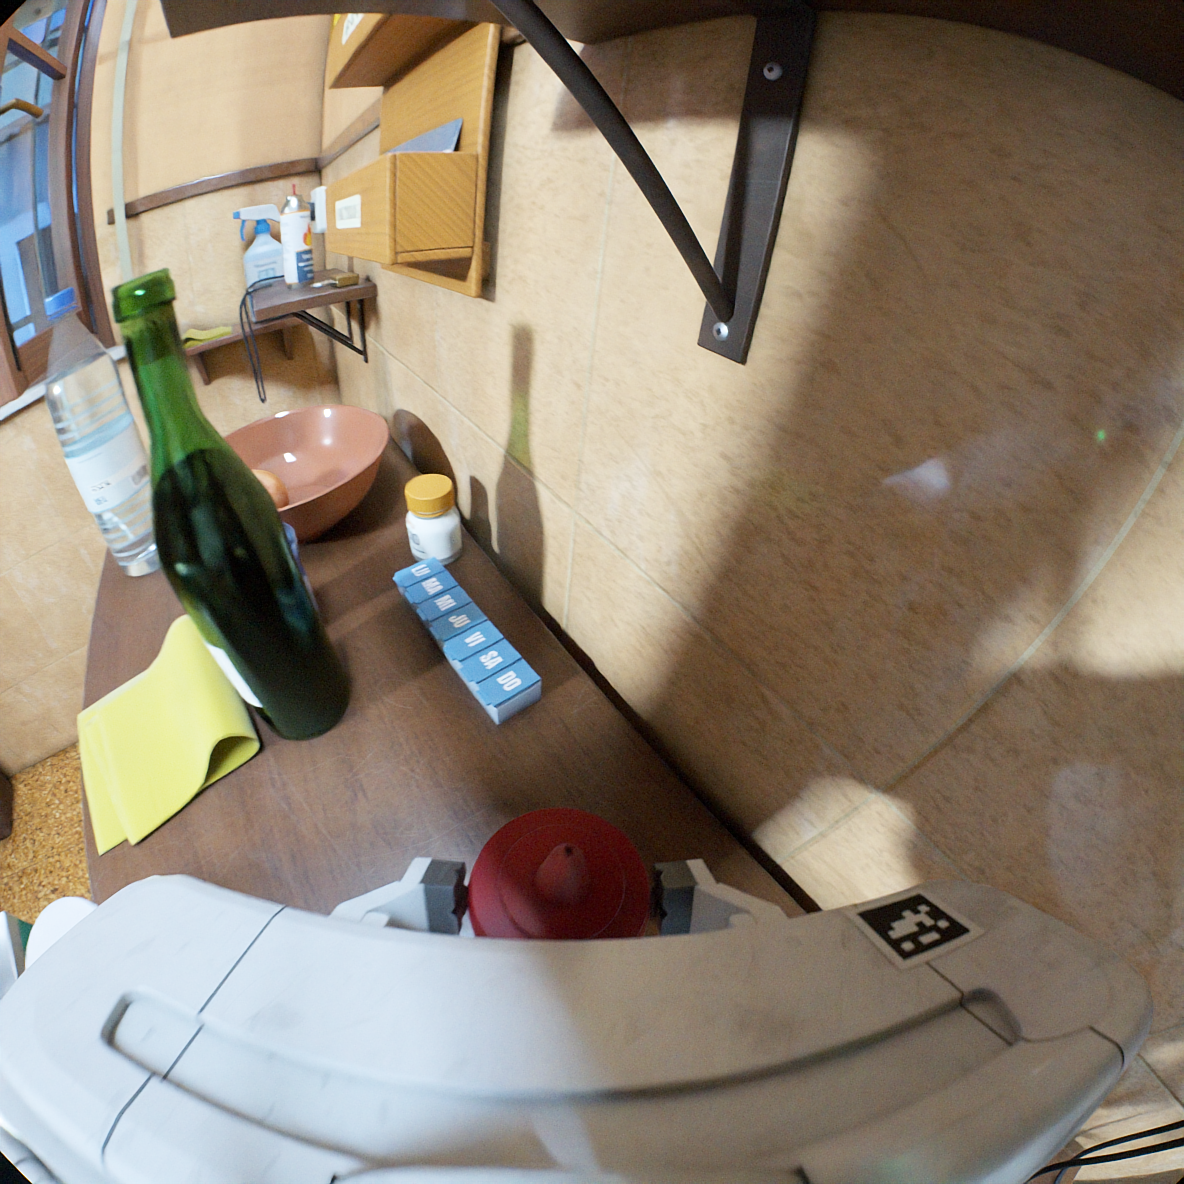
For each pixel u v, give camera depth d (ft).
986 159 0.227
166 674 0.920
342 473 1.638
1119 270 0.183
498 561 1.565
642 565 0.927
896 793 0.602
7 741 2.126
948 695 0.494
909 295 0.368
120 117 0.801
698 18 0.314
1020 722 0.415
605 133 0.300
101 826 0.631
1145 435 0.226
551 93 0.570
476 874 0.362
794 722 0.739
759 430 0.598
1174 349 0.170
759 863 0.969
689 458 0.722
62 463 1.908
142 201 1.355
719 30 0.321
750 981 0.204
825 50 0.262
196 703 0.835
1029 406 0.317
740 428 0.622
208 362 2.422
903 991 0.169
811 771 0.741
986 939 0.187
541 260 0.804
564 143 0.615
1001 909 0.204
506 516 1.375
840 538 0.560
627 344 0.726
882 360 0.426
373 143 1.250
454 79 0.646
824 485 0.551
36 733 2.426
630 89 0.466
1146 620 0.266
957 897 0.240
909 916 0.236
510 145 0.715
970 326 0.332
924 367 0.391
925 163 0.276
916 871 0.599
